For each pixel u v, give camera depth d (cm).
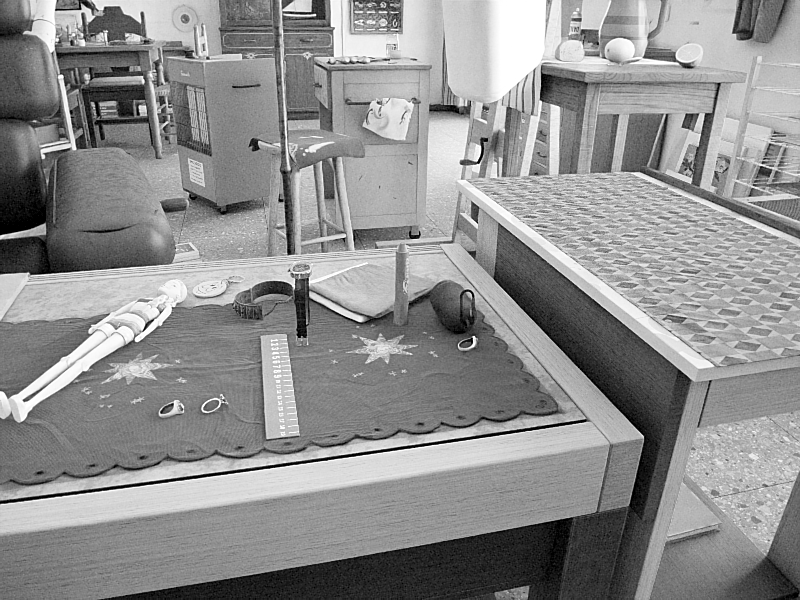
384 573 59.8
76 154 147.6
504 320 78.9
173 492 49.9
